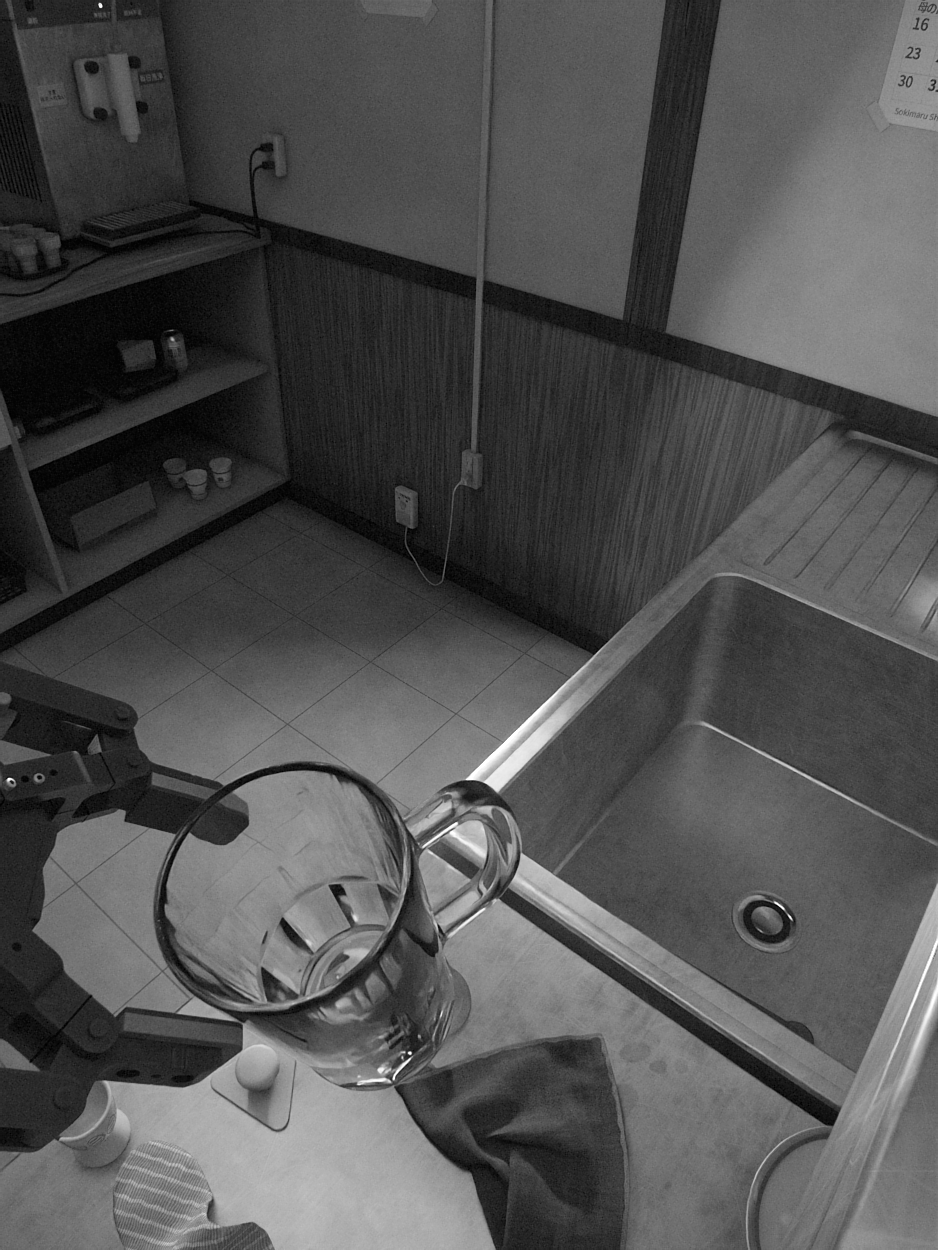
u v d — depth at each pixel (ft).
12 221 7.199
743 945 3.424
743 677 4.105
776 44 4.356
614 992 2.315
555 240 5.809
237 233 7.406
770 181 4.737
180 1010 2.237
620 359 5.964
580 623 7.572
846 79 4.238
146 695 7.086
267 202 7.398
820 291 4.873
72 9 6.075
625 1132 2.035
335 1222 1.868
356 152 6.500
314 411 8.471
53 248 6.406
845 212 4.571
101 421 7.459
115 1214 1.847
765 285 5.059
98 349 8.690
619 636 3.472
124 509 8.229
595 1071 2.139
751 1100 2.097
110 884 5.695
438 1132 1.984
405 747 6.733
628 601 7.076
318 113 6.537
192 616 7.893
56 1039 0.738
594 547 7.016
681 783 4.074
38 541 7.306
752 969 3.344
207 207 7.911
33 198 6.790
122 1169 1.921
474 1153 1.924
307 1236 1.844
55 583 7.572
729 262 5.127
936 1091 0.314
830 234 4.679
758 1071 2.218
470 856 2.645
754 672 4.050
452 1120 1.986
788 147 4.585
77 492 8.441
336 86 6.296
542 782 3.127
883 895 3.614
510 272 6.176
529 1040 2.207
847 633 3.639
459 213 6.193
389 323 7.209
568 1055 2.166
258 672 7.341
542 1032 2.225
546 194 5.672
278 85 6.643
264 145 6.843
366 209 6.730
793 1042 2.215
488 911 2.499
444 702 7.128
